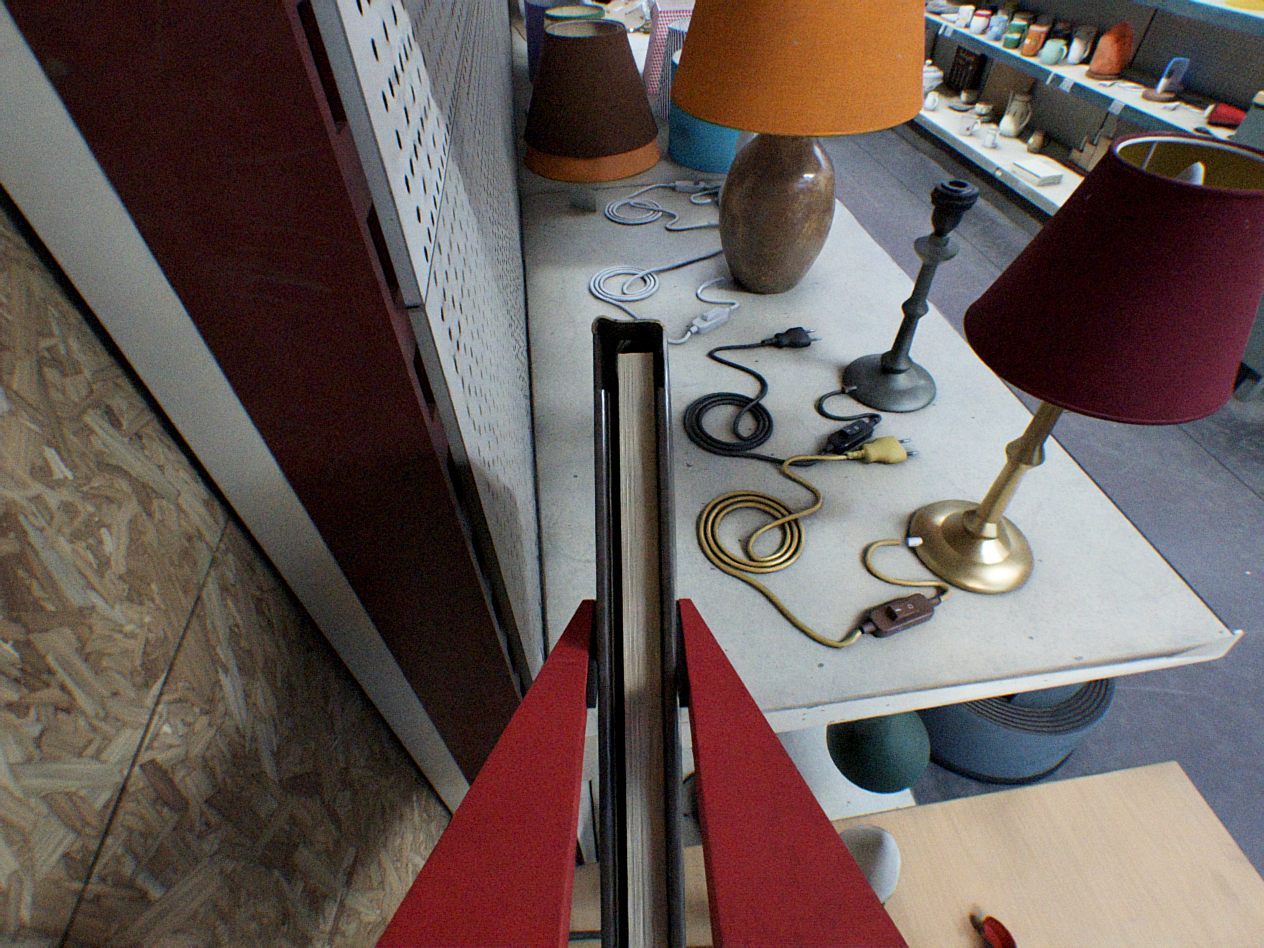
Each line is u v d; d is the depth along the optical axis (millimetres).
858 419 719
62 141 148
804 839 98
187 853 197
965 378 770
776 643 524
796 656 515
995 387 757
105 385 186
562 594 560
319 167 160
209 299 179
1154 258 341
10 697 145
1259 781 1299
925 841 540
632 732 141
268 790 248
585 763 511
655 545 145
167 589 203
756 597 555
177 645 204
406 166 212
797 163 780
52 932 148
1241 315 350
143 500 197
